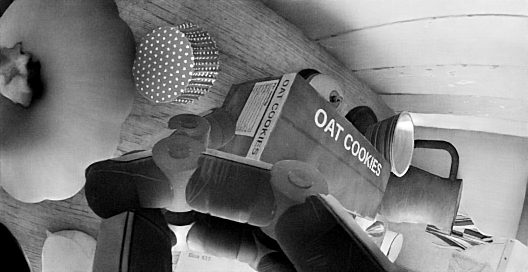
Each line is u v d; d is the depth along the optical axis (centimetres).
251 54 25.3
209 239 7.0
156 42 14.0
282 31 27.7
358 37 26.8
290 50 28.7
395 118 29.6
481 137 37.7
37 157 7.0
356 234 5.1
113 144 12.0
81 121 8.8
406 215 34.8
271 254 6.9
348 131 21.0
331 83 28.1
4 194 9.1
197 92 17.6
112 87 10.2
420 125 50.8
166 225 5.6
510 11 9.5
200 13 21.0
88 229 15.7
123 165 5.0
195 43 14.8
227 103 22.7
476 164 37.6
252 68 25.6
